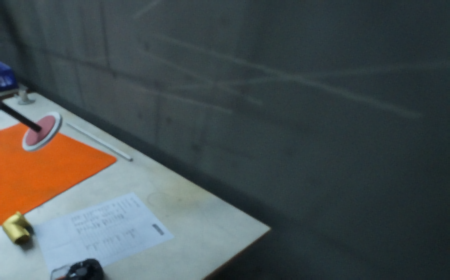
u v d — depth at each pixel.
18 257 0.459
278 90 0.357
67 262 0.443
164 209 0.529
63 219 0.525
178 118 0.552
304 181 0.401
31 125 0.382
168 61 0.487
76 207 0.552
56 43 0.811
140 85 0.593
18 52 1.151
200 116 0.499
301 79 0.327
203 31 0.397
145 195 0.567
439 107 0.247
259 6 0.320
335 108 0.315
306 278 0.511
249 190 0.503
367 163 0.320
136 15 0.487
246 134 0.438
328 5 0.270
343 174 0.350
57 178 0.634
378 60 0.263
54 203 0.566
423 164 0.279
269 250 0.552
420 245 0.323
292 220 0.460
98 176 0.634
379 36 0.253
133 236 0.479
